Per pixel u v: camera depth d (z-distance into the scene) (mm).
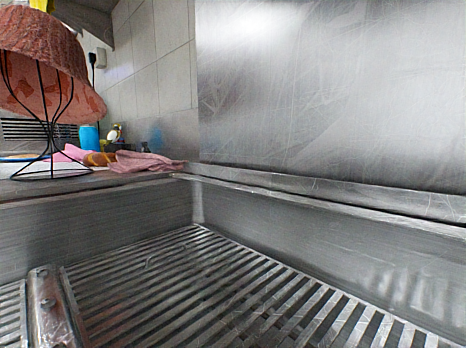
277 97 322
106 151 708
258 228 365
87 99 488
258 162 364
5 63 412
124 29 900
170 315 230
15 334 210
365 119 245
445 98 198
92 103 482
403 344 196
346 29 247
